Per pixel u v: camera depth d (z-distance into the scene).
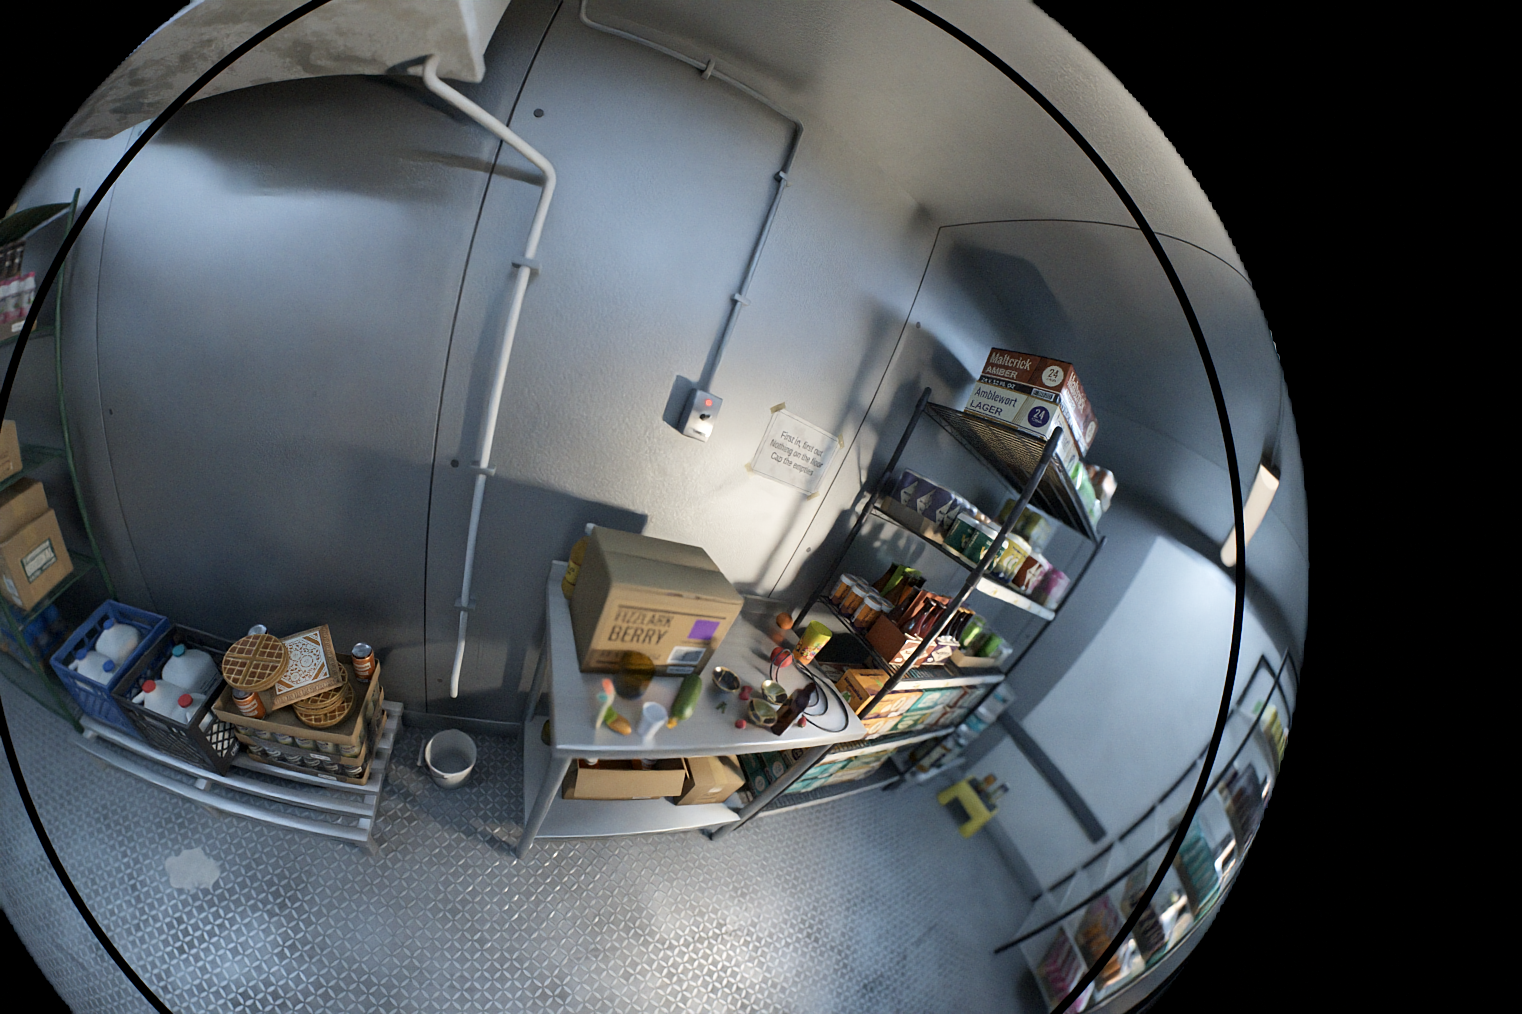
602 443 0.887
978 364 0.886
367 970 0.600
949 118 0.289
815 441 0.969
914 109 0.321
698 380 0.836
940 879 1.205
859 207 0.619
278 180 0.406
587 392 0.814
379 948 0.666
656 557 0.808
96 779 0.507
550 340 0.737
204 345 0.541
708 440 0.925
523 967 0.757
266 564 0.877
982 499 1.229
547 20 0.325
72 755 0.479
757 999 0.761
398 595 1.018
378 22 0.162
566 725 0.648
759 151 0.544
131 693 0.597
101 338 0.396
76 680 0.477
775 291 0.734
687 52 0.397
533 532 0.987
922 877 1.218
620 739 0.656
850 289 0.740
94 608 0.765
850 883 1.186
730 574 1.185
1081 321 0.523
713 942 0.933
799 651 1.065
